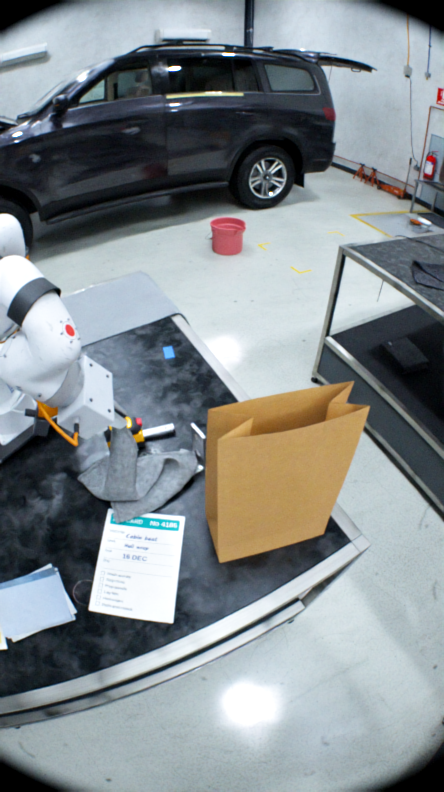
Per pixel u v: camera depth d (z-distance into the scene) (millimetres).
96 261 3090
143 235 3442
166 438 835
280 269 2984
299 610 1015
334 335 1896
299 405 506
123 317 1128
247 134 3161
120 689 825
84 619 558
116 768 800
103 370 586
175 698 1042
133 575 623
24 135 2220
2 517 680
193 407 896
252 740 921
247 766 838
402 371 1701
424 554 1417
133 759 840
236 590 612
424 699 958
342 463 532
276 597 602
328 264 3090
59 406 537
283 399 486
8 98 4523
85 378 533
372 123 4718
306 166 3765
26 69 4247
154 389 933
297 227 3638
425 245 1643
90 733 899
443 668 1040
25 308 408
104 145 2643
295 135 3380
